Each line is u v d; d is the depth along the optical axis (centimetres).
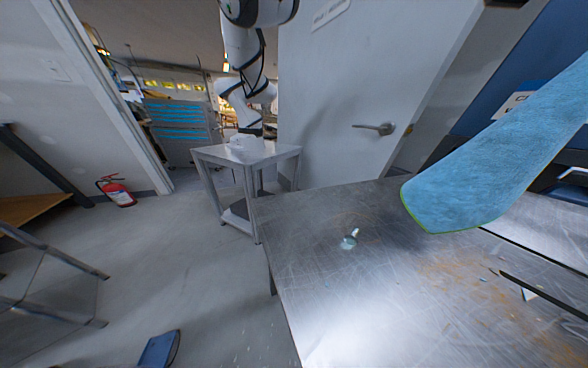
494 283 18.2
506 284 18.2
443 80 85.2
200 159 75.6
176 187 159.8
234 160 60.1
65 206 121.1
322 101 81.1
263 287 74.2
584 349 13.2
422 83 43.8
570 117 10.4
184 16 283.2
